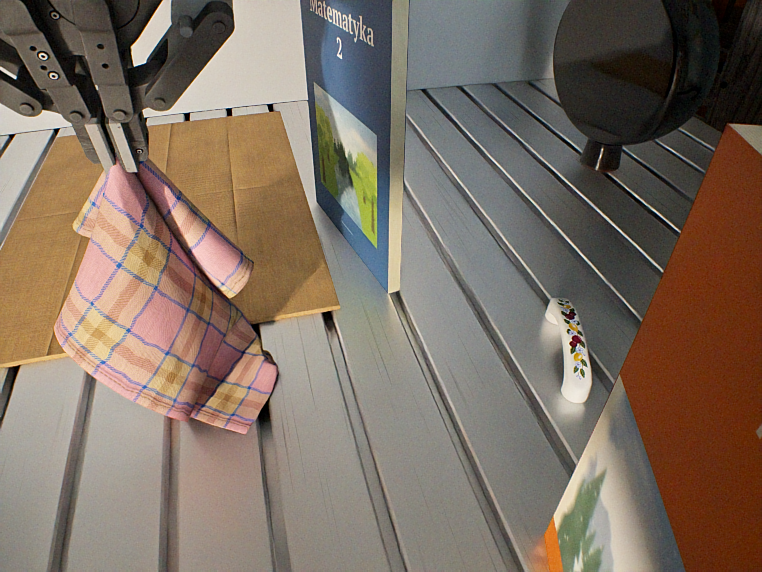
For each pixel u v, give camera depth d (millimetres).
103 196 262
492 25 776
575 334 366
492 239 500
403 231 510
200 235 300
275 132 678
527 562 273
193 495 302
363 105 374
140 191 270
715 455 131
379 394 359
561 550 252
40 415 344
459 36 774
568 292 441
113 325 279
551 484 307
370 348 392
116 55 196
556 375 372
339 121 426
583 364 351
